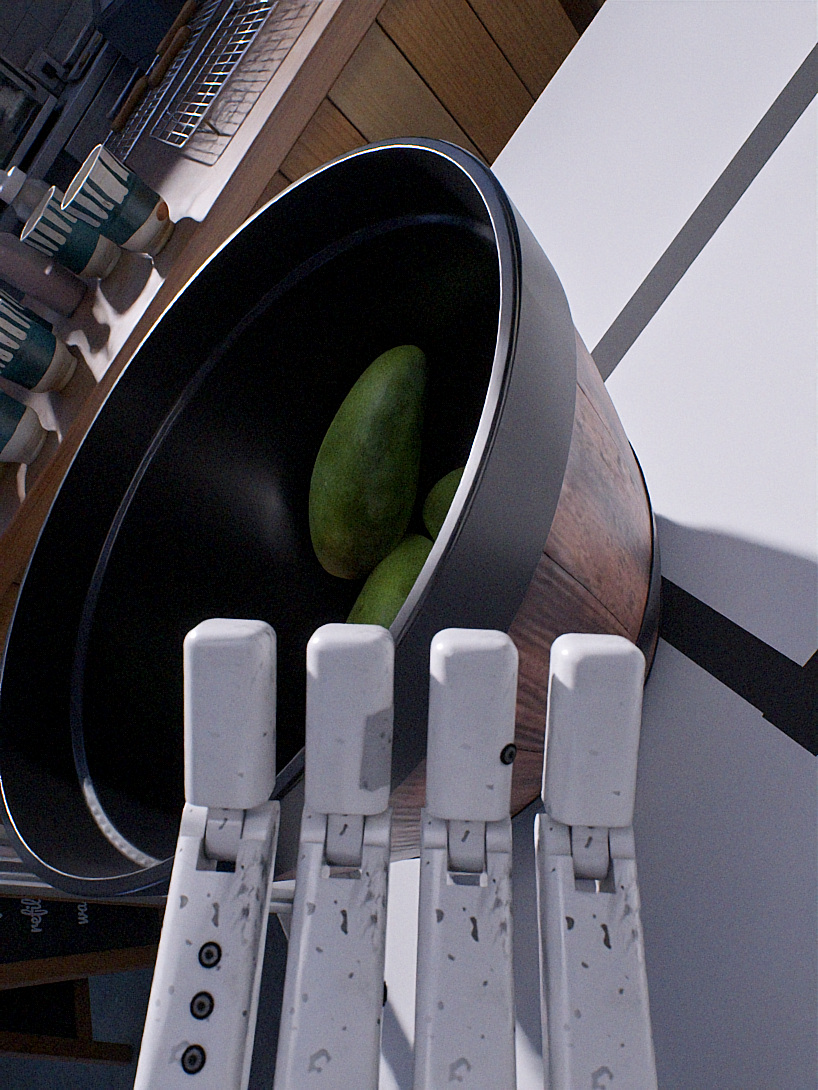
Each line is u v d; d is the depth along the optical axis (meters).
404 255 0.331
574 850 0.115
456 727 0.111
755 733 0.305
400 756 0.184
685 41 0.519
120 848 0.264
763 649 0.316
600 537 0.222
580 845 0.115
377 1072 0.102
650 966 0.297
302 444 0.436
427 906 0.110
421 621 0.164
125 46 1.894
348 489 0.375
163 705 0.371
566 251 0.515
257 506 0.440
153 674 0.380
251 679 0.112
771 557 0.330
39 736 0.316
